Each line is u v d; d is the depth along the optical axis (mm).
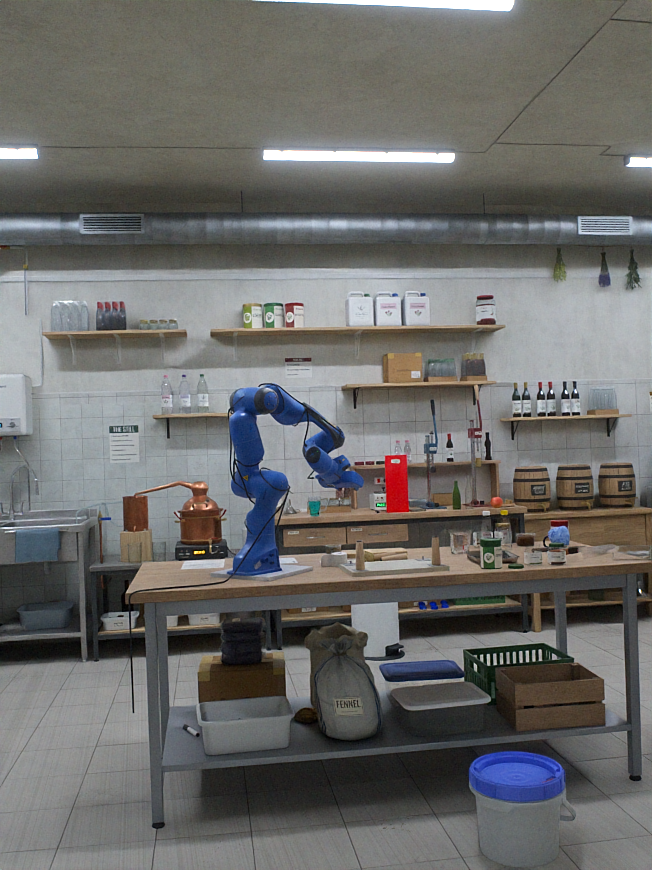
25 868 2648
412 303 6130
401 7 3457
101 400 6002
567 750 3521
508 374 6426
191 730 3250
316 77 4100
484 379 6189
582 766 3339
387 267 6316
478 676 3582
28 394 5790
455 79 4173
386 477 5668
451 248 6389
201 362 6107
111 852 2747
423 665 3663
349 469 6237
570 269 6519
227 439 6115
